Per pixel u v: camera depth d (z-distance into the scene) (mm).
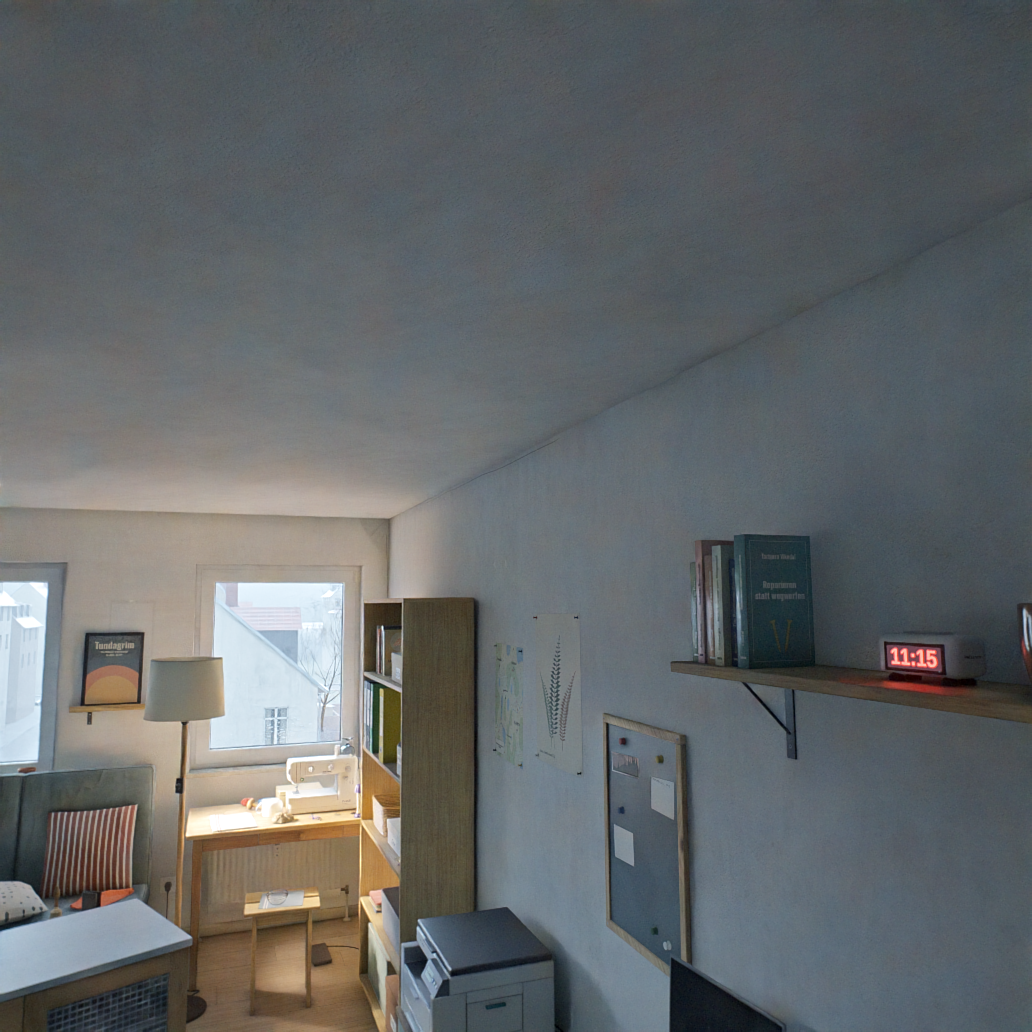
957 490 1199
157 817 4540
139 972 2258
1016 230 1123
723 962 1701
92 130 934
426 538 4236
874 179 1053
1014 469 1114
